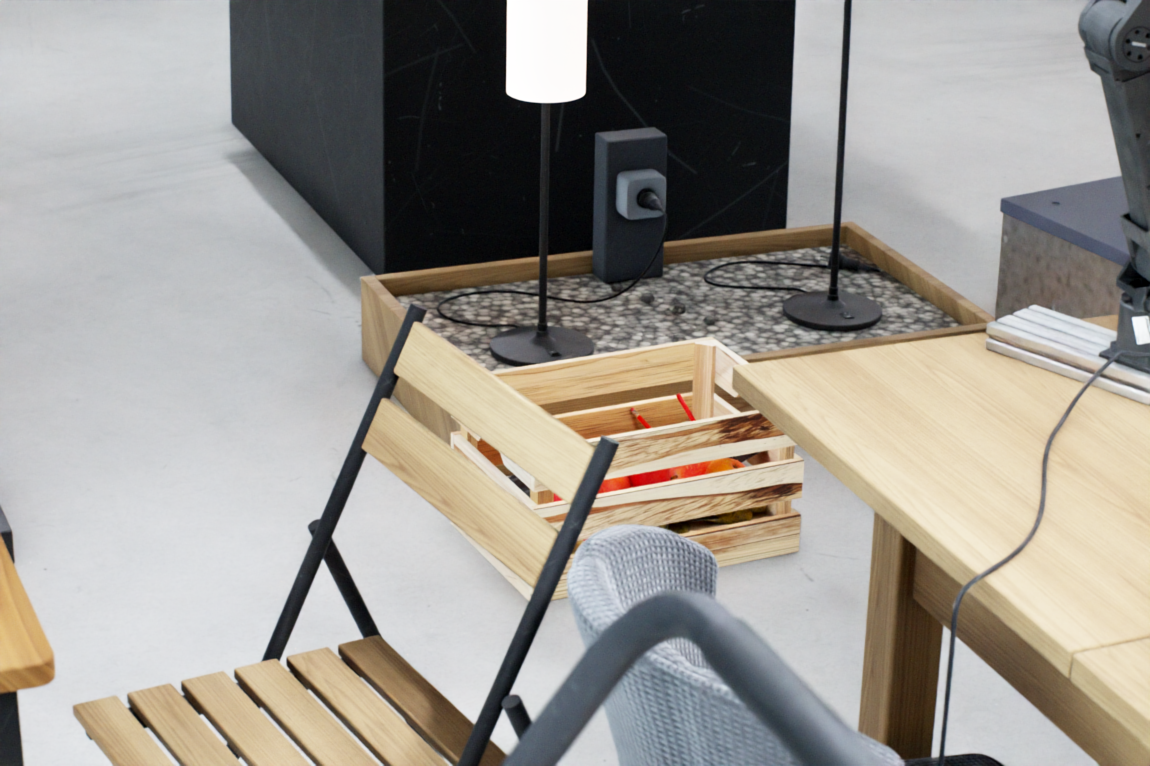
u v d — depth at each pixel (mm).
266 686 2829
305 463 4479
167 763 2673
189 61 6816
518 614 3980
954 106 6546
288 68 5764
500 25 5179
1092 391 2814
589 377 4273
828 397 2787
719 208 5503
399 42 5115
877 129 6344
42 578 4057
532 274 4960
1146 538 2475
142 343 4976
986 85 6733
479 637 3909
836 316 4762
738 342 4683
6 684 2226
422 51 5139
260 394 4755
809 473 4473
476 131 5241
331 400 4735
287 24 5730
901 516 2537
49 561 4113
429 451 2751
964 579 2432
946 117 6454
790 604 4022
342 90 5396
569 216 5383
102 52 6895
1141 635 2292
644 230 4939
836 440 2682
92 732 2731
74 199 5764
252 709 2781
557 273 4979
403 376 2826
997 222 5717
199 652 3847
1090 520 2512
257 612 3969
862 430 2707
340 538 4212
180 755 2690
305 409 4695
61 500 4323
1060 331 2900
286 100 5810
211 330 5044
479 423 2692
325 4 5439
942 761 2438
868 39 7129
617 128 5352
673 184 5444
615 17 5262
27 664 2229
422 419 4614
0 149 6100
